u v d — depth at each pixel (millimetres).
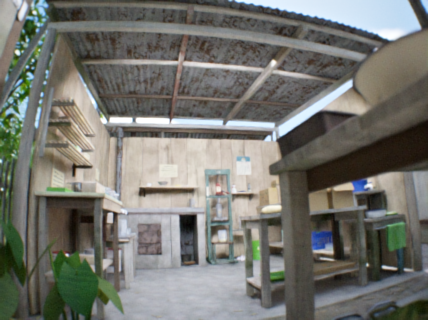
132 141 4655
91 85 3282
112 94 3799
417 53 334
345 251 2628
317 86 3718
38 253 1521
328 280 2317
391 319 522
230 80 3560
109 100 4044
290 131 696
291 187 698
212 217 4604
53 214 1932
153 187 4257
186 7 2011
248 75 3420
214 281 2735
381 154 448
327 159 609
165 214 3826
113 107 4377
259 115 5118
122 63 2858
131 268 2746
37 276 1521
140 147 4659
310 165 662
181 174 4688
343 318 614
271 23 2308
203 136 5707
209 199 4676
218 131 5278
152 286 2517
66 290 938
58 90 2008
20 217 1458
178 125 4973
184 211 3896
